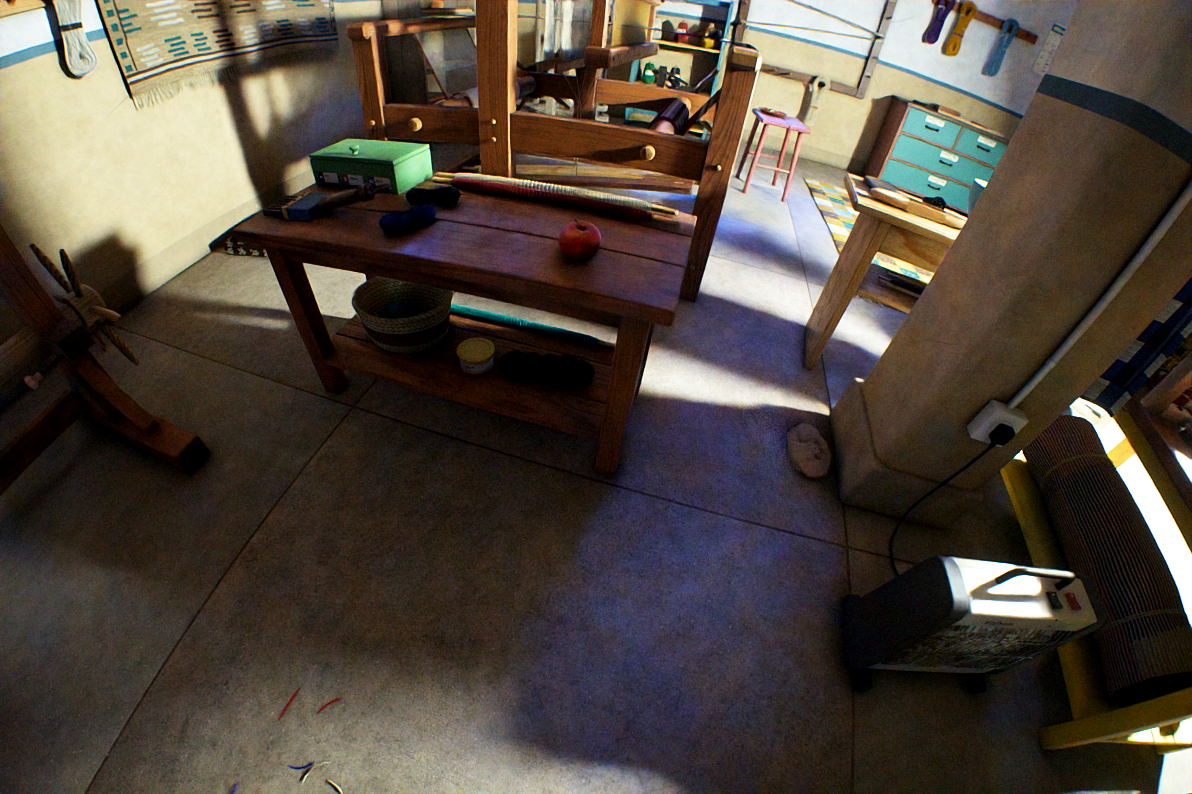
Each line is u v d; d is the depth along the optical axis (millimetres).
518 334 1148
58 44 764
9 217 828
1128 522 654
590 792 604
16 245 874
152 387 1082
